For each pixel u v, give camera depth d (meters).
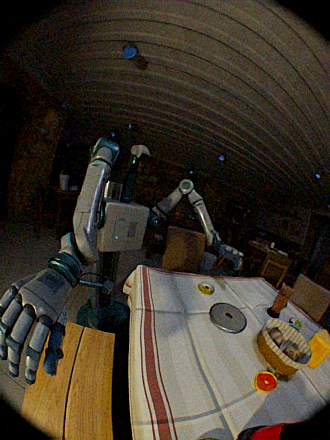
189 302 0.462
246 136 2.141
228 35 0.393
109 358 0.357
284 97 0.800
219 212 6.798
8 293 0.068
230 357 0.235
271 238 6.022
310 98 0.515
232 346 0.274
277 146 1.852
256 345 0.267
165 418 0.077
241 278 0.746
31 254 1.185
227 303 0.490
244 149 2.668
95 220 0.273
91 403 0.136
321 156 1.185
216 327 0.353
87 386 0.196
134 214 0.683
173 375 0.182
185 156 4.779
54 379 0.147
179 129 2.876
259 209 7.278
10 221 1.480
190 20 0.325
